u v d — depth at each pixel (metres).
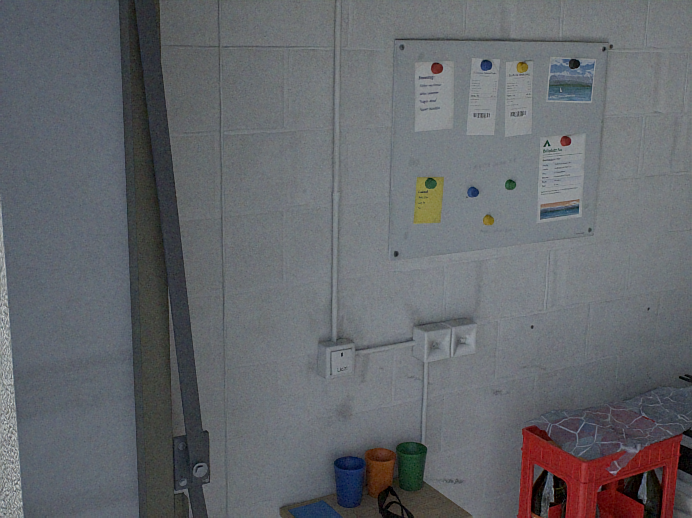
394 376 2.155
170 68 1.733
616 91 2.323
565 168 2.275
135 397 1.638
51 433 1.584
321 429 2.083
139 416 1.629
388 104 1.991
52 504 1.611
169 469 1.656
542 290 2.337
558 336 2.399
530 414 2.408
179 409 1.891
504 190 2.192
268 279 1.932
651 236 2.503
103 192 1.543
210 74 1.776
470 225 2.162
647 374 2.611
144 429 1.616
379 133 1.995
